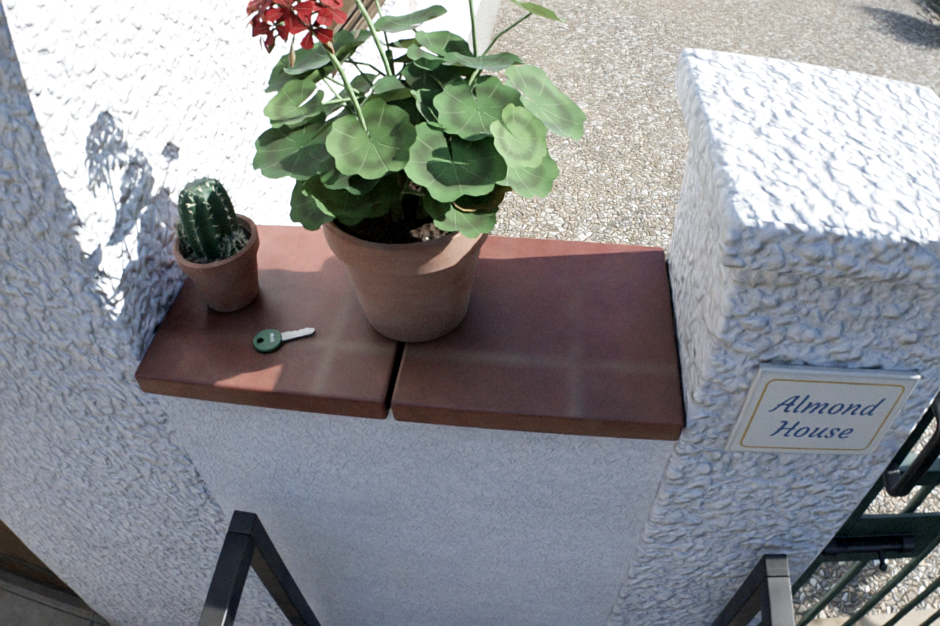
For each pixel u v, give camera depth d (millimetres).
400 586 834
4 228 467
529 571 761
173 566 920
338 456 627
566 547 711
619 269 640
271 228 687
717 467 561
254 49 739
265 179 821
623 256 654
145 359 559
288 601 767
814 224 362
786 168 399
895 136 439
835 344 447
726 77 489
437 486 645
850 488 572
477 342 575
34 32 368
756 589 630
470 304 607
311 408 547
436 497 660
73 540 931
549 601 819
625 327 587
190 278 574
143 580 996
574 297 613
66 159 433
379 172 383
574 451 583
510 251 658
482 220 441
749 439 516
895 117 461
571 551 714
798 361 462
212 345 572
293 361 559
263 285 625
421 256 482
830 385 464
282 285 625
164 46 545
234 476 680
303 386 541
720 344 458
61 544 962
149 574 968
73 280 501
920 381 465
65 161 432
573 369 554
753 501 596
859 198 379
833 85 493
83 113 445
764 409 489
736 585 729
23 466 771
